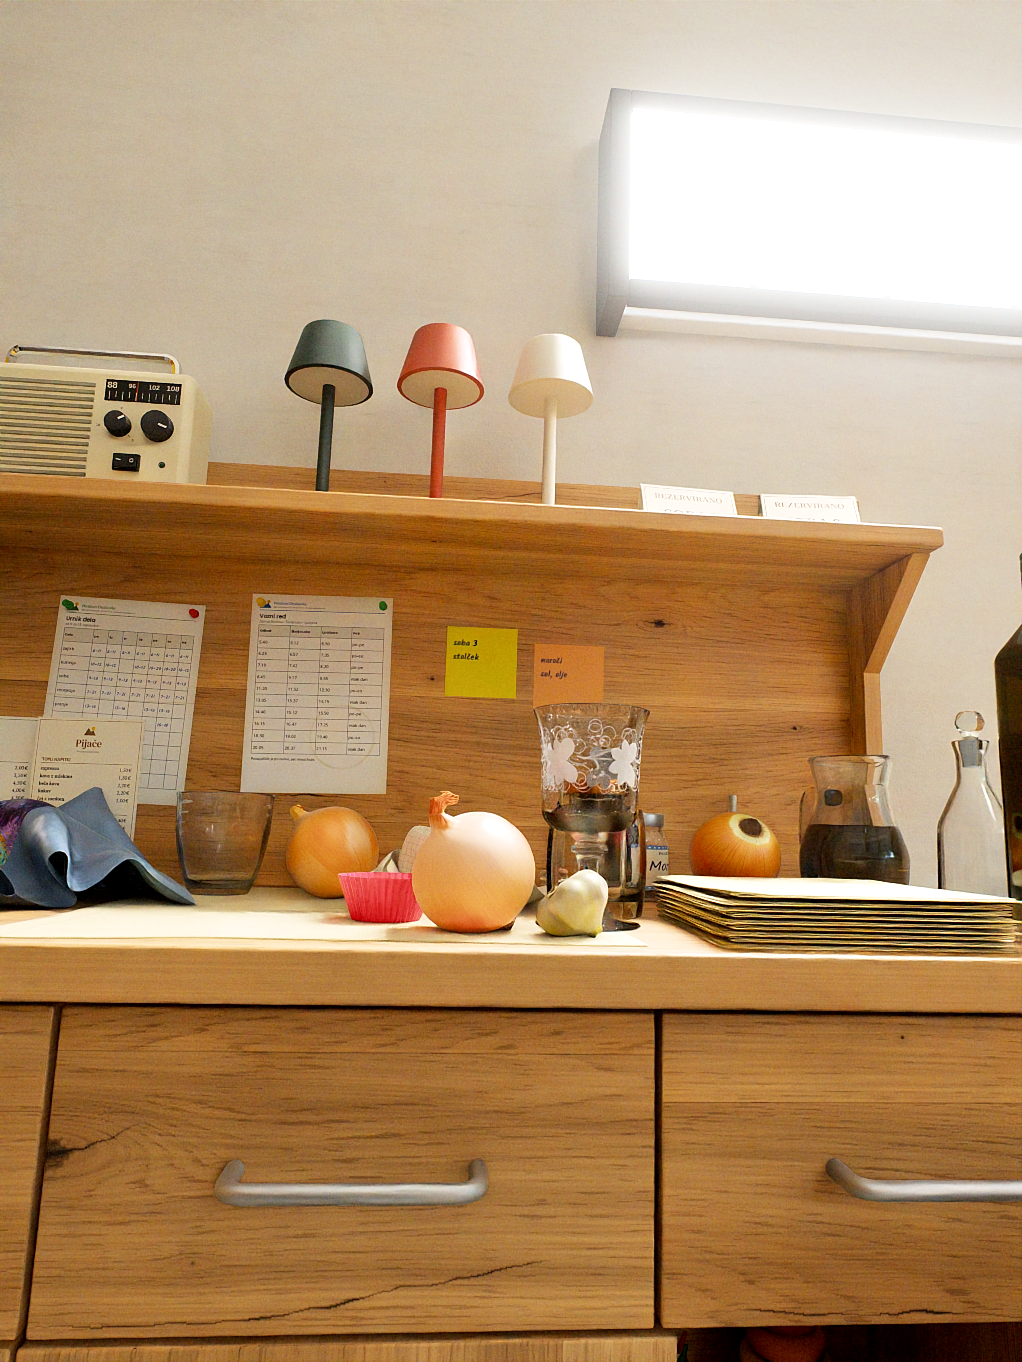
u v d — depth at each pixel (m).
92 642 0.905
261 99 1.057
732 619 0.971
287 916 0.613
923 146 1.038
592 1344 0.461
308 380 0.888
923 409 1.066
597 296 1.041
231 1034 0.471
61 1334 0.441
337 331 0.877
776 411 1.048
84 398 0.825
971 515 1.048
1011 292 1.010
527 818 0.916
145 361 0.876
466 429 1.010
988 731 1.005
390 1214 0.463
